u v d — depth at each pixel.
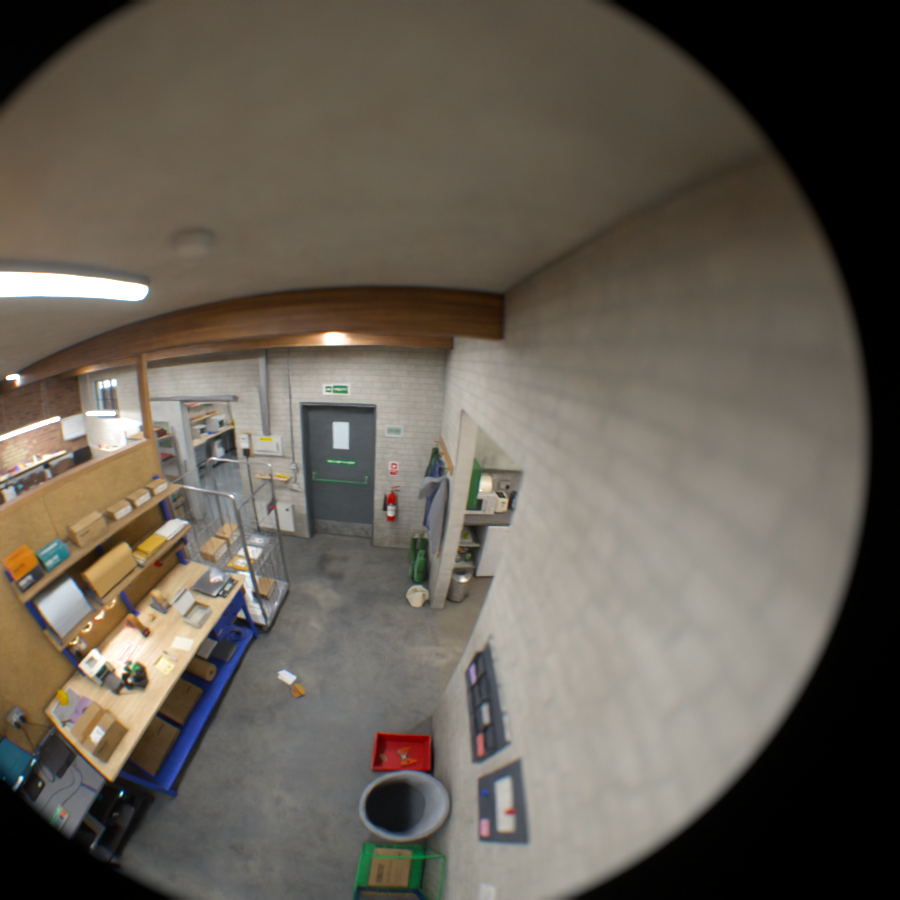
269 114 0.179
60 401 3.539
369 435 3.731
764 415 0.100
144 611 1.468
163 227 0.410
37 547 0.759
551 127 0.156
